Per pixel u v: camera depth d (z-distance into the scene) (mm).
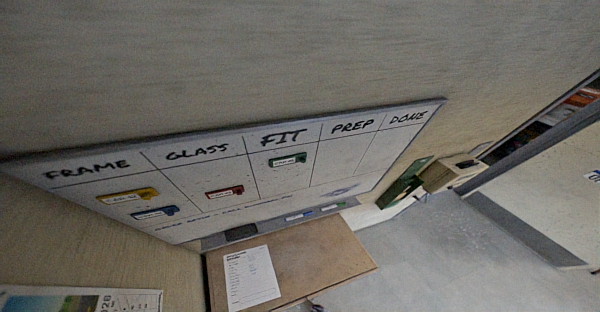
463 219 2151
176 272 698
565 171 1530
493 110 711
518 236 1957
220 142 393
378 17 302
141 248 556
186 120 342
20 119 261
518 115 831
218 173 474
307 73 342
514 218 1938
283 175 583
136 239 549
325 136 491
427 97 515
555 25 446
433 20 337
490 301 1563
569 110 2615
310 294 864
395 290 1602
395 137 614
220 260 950
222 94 324
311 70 340
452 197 2390
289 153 501
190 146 377
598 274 1749
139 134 335
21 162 292
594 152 1377
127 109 294
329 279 901
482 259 1819
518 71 553
